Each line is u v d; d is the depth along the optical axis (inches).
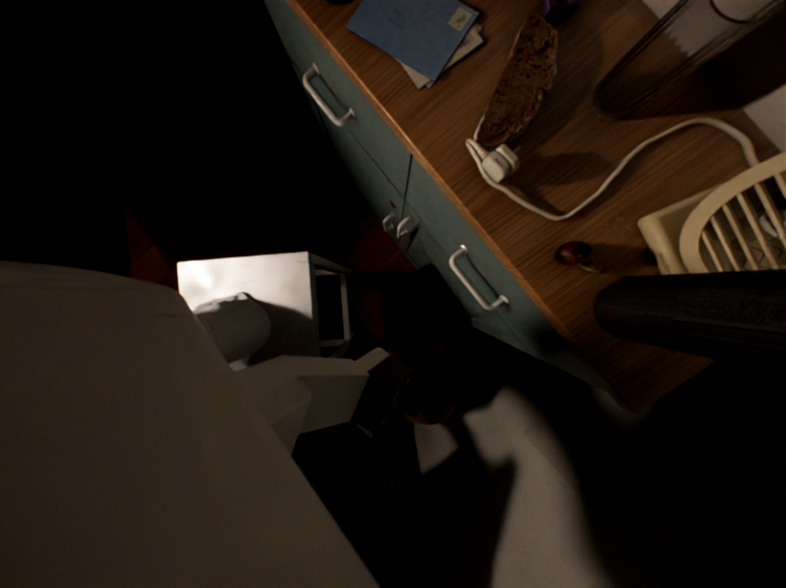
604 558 13.68
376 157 17.58
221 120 45.15
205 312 15.29
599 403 21.30
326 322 43.77
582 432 20.18
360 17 10.94
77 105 47.97
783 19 7.96
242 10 44.47
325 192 43.47
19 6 48.90
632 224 10.17
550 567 14.81
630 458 16.60
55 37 48.23
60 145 48.45
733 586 10.53
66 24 47.96
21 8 48.87
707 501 12.89
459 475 24.81
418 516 23.96
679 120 9.95
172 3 43.45
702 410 16.30
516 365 33.91
